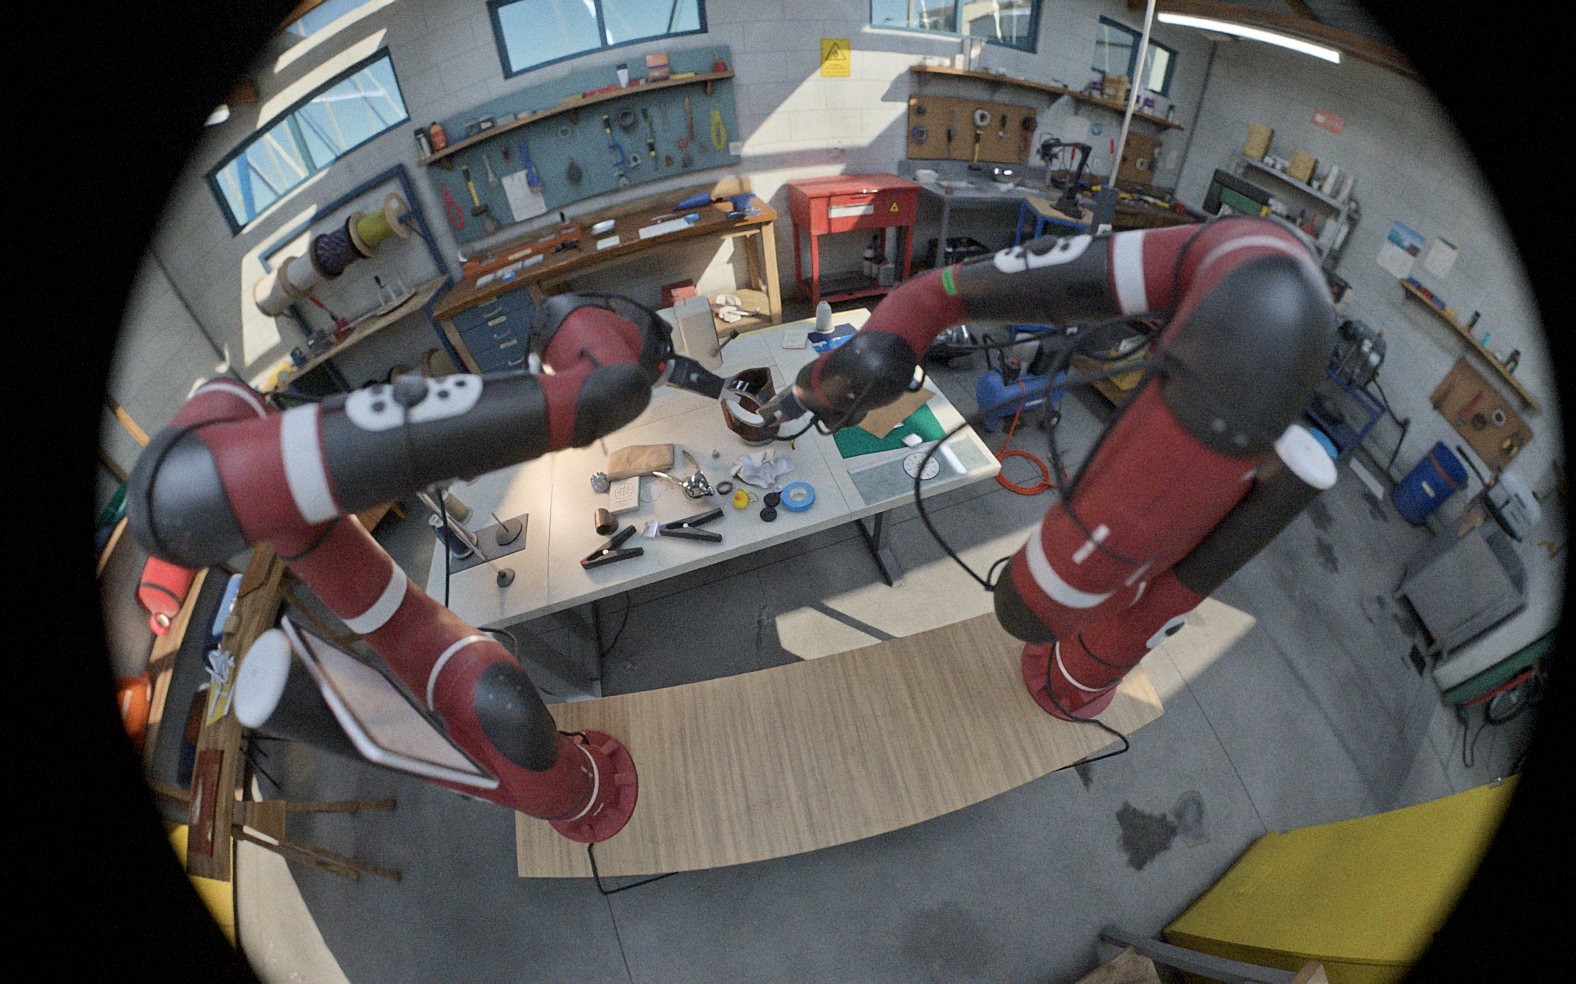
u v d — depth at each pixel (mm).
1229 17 1153
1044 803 1218
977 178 2770
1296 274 142
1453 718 936
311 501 186
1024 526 1905
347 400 205
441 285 1947
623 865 567
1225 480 227
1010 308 428
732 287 2998
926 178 2503
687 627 1649
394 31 828
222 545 133
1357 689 1230
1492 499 831
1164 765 1235
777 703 752
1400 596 1433
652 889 1072
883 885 1098
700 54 1677
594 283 2569
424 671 392
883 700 752
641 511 1032
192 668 894
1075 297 362
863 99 2183
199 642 992
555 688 1295
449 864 1007
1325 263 2128
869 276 3121
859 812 635
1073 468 2117
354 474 207
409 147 1362
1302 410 175
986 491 2031
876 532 1748
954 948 957
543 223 2119
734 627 1650
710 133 2079
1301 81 1444
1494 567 786
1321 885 519
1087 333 321
